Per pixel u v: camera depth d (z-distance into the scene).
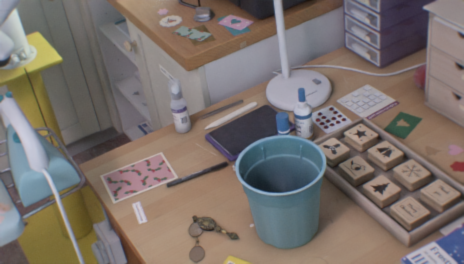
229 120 1.641
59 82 2.610
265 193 1.190
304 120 1.490
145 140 1.621
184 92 1.870
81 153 2.869
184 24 1.771
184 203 1.432
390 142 1.474
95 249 1.630
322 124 1.579
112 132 2.911
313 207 1.253
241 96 1.713
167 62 1.893
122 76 2.636
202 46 1.671
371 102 1.620
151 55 1.995
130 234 1.381
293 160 1.325
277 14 1.609
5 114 1.342
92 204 2.588
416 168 1.377
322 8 1.784
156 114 2.179
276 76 1.726
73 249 2.414
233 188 1.449
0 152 2.612
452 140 1.480
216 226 1.355
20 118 1.292
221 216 1.388
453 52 1.438
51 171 1.289
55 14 2.465
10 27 1.964
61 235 2.478
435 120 1.541
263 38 1.730
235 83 1.760
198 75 1.695
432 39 1.479
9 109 1.327
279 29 1.631
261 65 1.777
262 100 1.688
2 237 1.250
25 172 1.276
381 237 1.289
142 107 2.468
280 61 1.804
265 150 1.317
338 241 1.295
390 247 1.267
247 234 1.339
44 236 2.485
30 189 1.282
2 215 1.278
